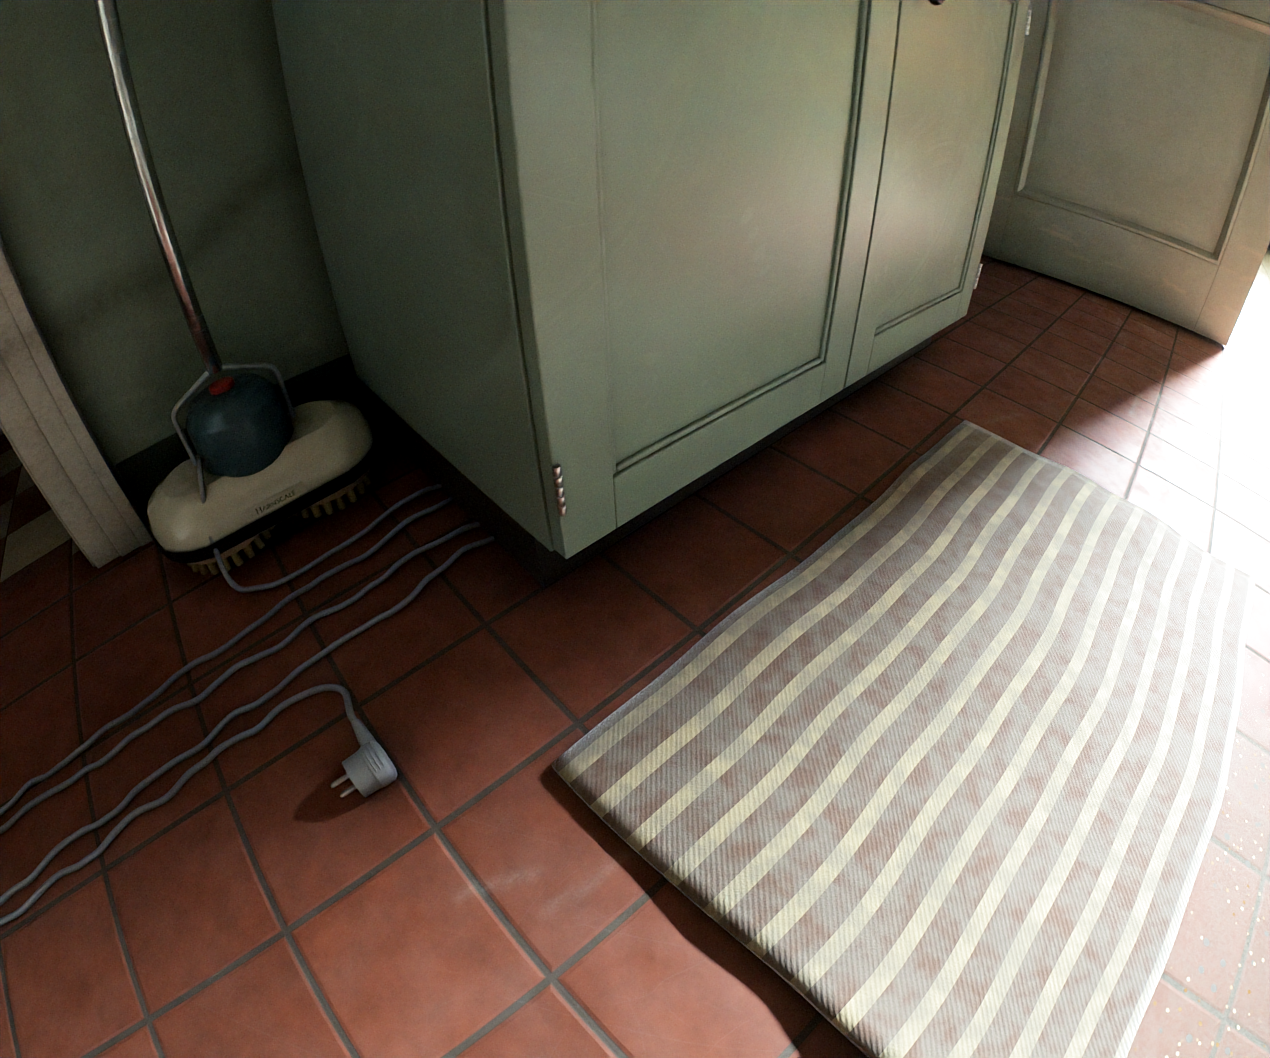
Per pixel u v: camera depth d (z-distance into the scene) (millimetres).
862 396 916
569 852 418
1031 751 458
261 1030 292
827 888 381
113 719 470
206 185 537
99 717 469
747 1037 316
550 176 329
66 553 653
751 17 361
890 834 412
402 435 775
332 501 730
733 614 576
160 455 652
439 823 430
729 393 596
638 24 311
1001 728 477
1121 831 388
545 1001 334
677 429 565
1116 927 328
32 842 356
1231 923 312
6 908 303
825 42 423
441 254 430
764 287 547
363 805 437
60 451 531
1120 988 293
